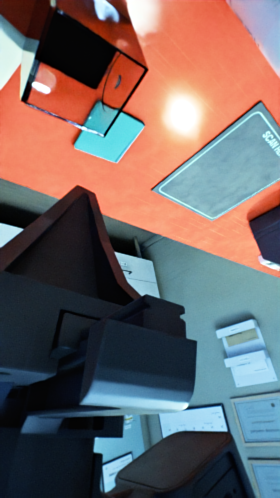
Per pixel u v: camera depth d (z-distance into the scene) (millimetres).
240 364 1676
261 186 517
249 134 394
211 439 124
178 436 141
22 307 56
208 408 1763
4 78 268
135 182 446
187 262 2159
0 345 51
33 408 75
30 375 55
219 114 357
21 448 70
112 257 103
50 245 101
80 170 399
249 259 872
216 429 1697
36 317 57
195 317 1998
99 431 82
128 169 416
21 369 51
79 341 60
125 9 239
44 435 74
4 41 242
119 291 92
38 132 331
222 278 1908
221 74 309
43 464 71
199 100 334
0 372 55
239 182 493
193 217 578
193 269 2103
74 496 75
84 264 105
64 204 112
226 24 265
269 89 338
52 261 97
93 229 116
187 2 243
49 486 70
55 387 75
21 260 90
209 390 1798
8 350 51
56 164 381
